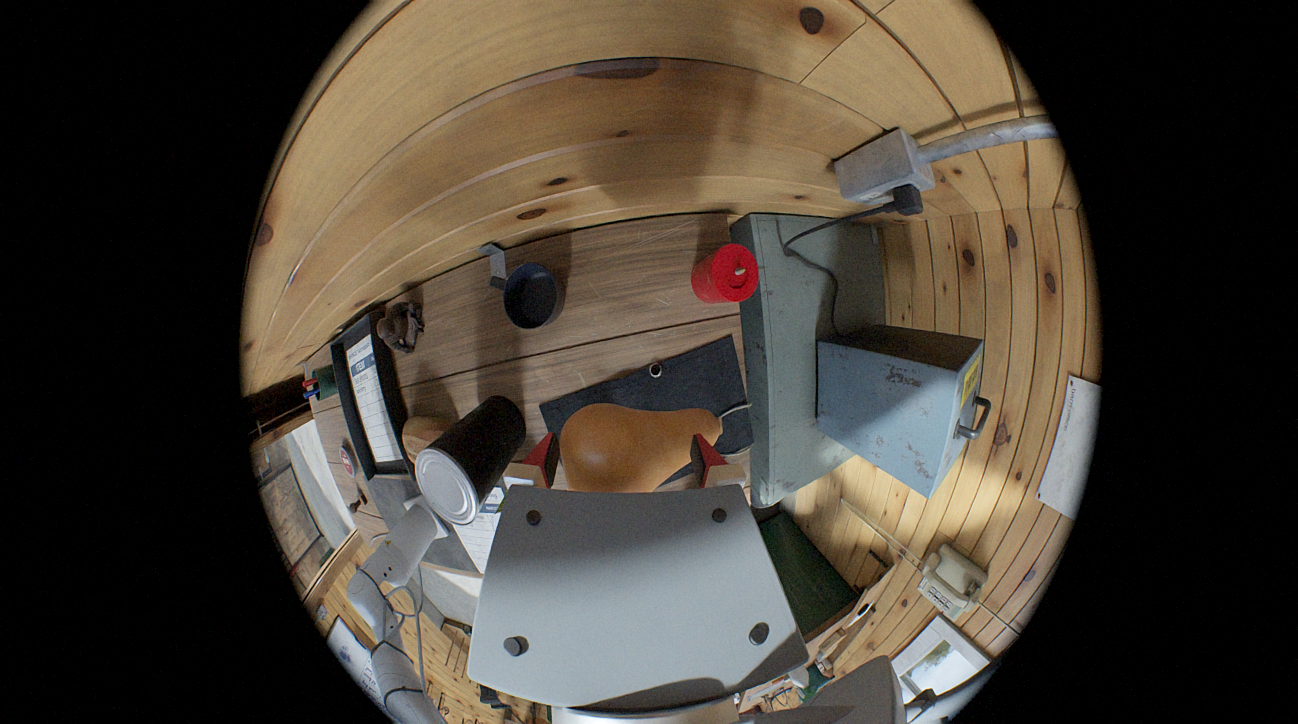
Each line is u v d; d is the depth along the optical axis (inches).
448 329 13.54
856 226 19.75
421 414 13.50
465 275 13.42
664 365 16.90
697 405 17.76
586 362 16.01
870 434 13.96
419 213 5.87
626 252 15.65
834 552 35.51
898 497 22.58
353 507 8.89
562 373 15.77
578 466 4.94
